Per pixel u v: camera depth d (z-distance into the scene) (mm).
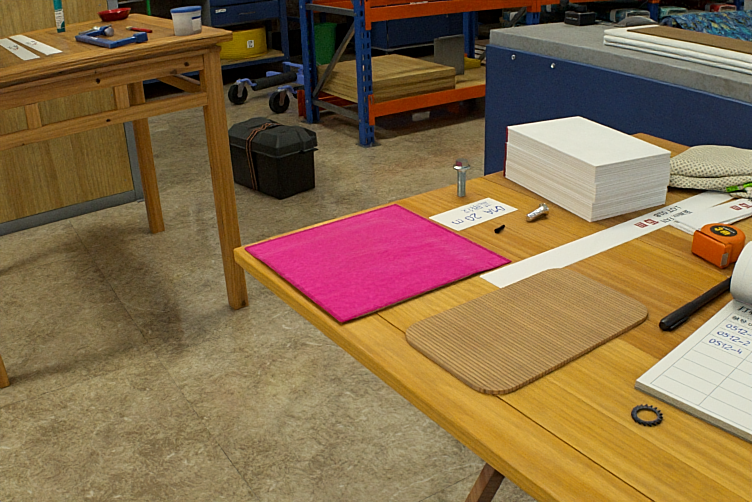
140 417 1617
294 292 757
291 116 4011
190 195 2932
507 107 1607
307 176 2900
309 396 1682
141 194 2900
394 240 856
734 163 976
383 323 694
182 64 1730
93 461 1474
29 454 1488
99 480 1420
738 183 948
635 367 608
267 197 2873
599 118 1389
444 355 633
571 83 1425
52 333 1964
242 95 4334
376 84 3388
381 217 928
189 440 1542
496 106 1637
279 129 2836
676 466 491
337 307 717
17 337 1946
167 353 1864
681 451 505
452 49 3868
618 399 569
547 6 4624
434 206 959
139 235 2578
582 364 617
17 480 1409
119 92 1663
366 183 2976
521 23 4474
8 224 2629
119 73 1646
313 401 1664
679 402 550
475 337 658
